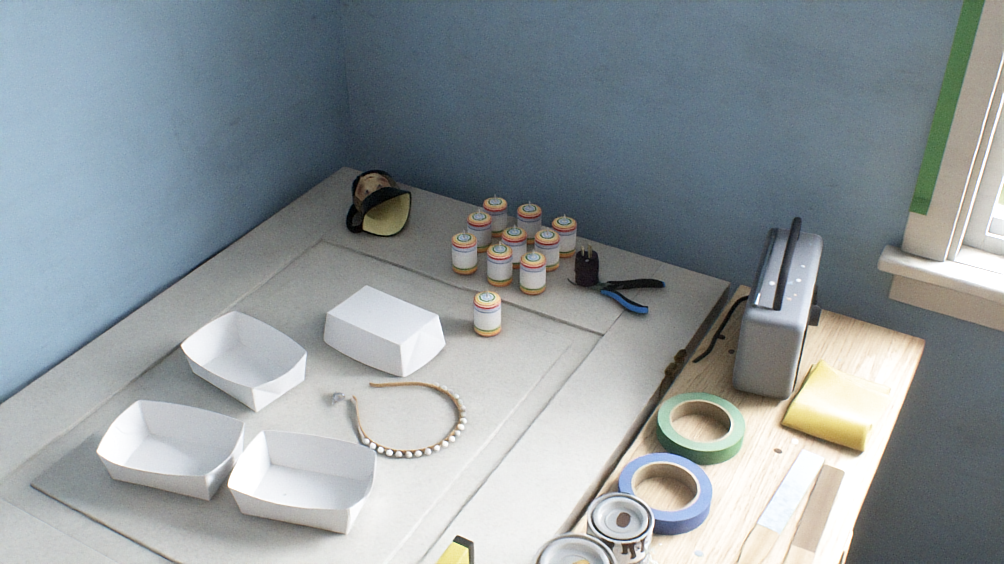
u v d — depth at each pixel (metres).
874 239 1.573
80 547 1.231
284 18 1.746
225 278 1.679
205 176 1.690
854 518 1.274
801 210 1.610
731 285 1.745
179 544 1.237
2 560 1.216
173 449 1.366
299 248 1.750
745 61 1.535
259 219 1.841
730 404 1.394
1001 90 1.377
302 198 1.883
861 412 1.404
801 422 1.381
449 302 1.629
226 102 1.683
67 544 1.235
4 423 1.404
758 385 1.421
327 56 1.876
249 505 1.256
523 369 1.498
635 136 1.694
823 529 1.244
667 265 1.708
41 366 1.507
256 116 1.756
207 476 1.262
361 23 1.863
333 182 1.929
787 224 1.634
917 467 1.740
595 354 1.522
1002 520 1.708
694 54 1.570
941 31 1.376
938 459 1.711
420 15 1.789
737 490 1.300
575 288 1.656
